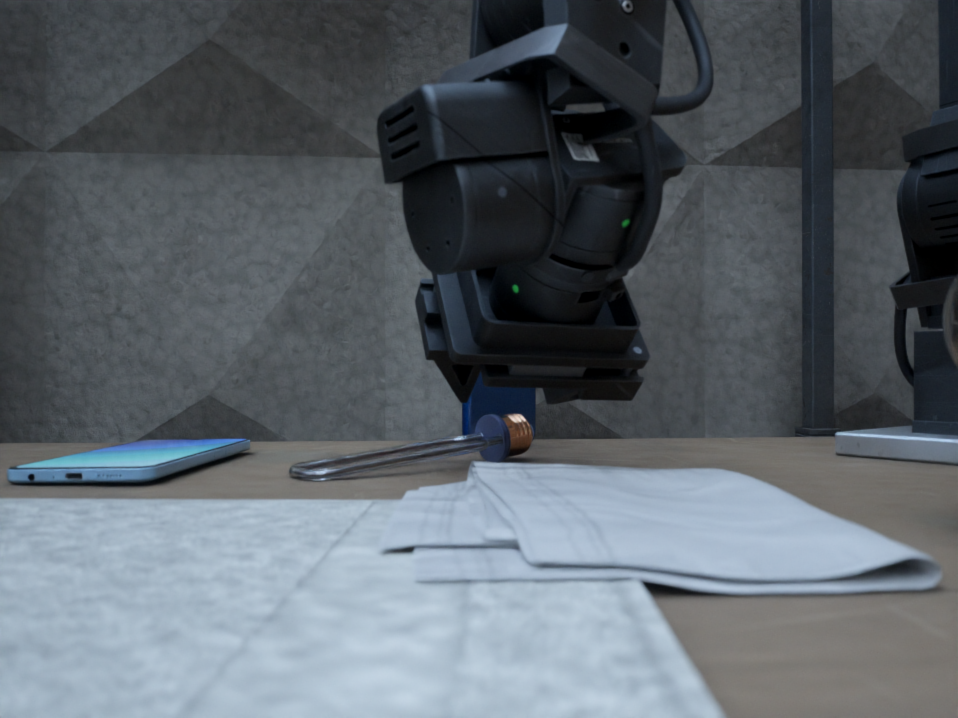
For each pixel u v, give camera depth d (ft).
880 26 2.699
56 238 2.551
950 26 1.828
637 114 1.175
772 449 2.065
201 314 2.523
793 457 1.890
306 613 0.667
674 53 2.710
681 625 0.683
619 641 0.600
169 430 2.516
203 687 0.513
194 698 0.496
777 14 2.714
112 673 0.536
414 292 2.638
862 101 2.716
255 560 0.846
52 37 2.554
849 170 2.788
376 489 1.419
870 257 2.746
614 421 2.644
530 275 1.391
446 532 0.912
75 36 2.544
